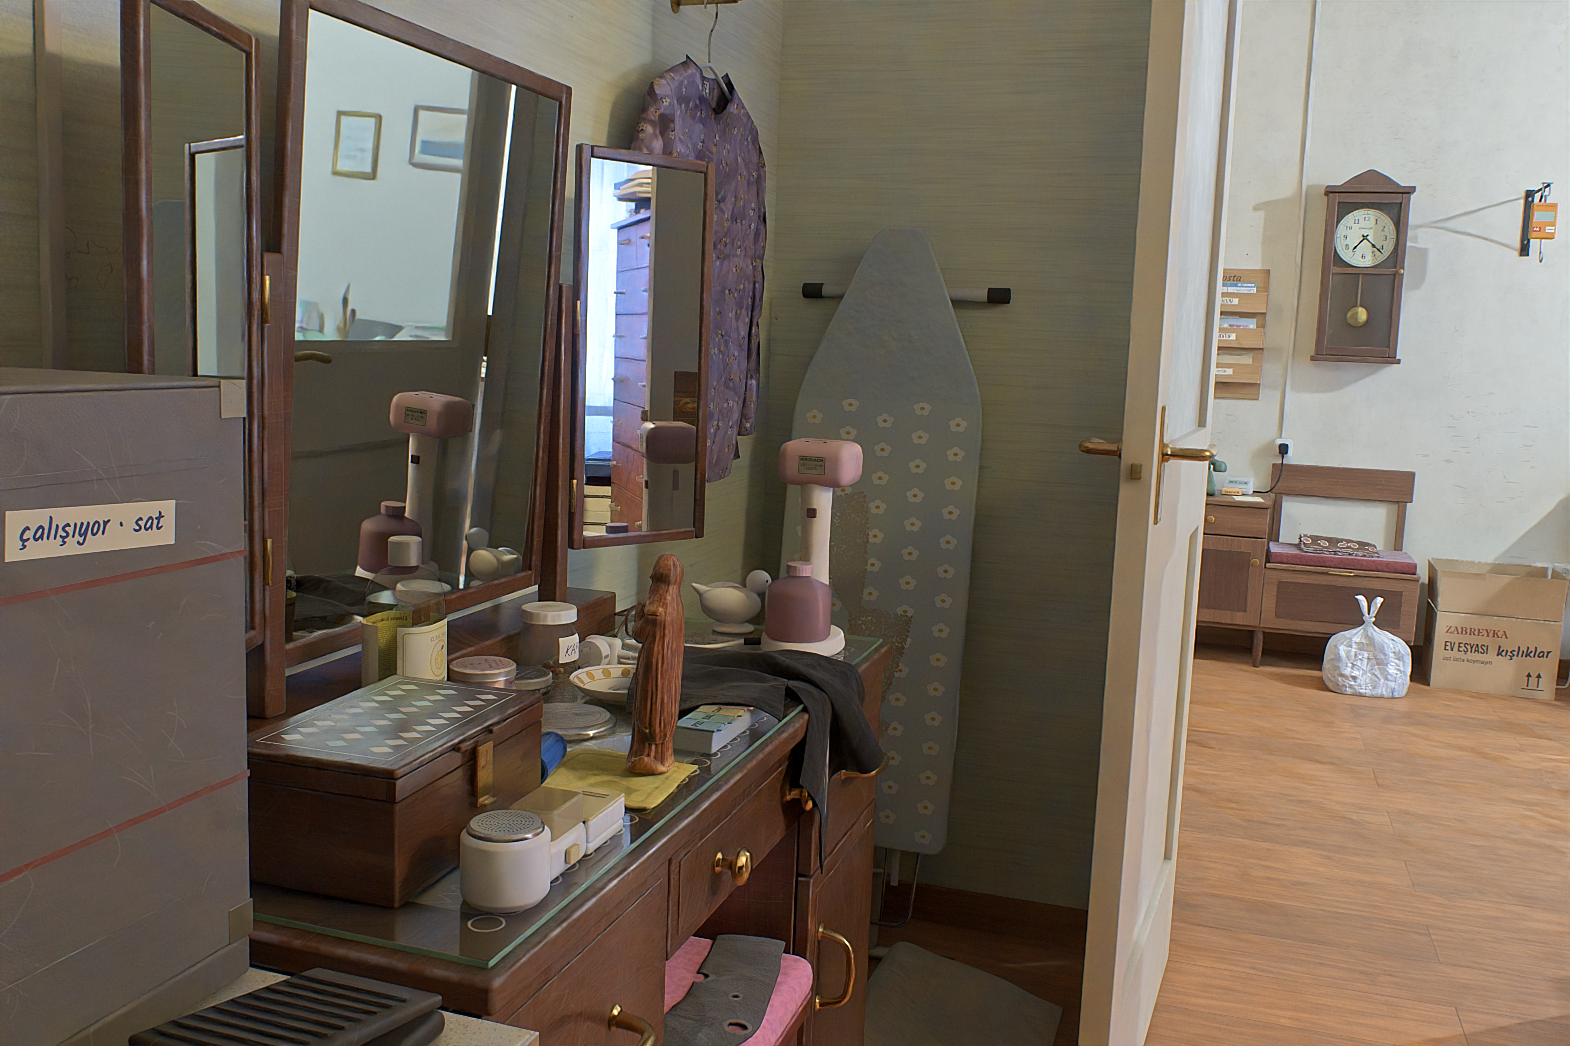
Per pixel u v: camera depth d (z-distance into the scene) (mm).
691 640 1780
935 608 2488
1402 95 5043
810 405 2582
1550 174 4915
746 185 2278
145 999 756
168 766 761
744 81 2468
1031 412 2571
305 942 888
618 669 1541
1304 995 2472
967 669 2664
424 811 956
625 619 1768
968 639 2657
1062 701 2611
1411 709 4549
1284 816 3441
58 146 1029
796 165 2664
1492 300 5021
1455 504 5137
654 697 1203
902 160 2597
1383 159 5087
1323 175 5159
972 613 2649
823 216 2657
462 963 867
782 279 2698
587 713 1389
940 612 2485
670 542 2298
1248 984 2509
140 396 720
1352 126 5109
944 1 2539
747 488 2655
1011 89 2518
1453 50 4972
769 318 2704
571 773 1224
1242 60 5206
